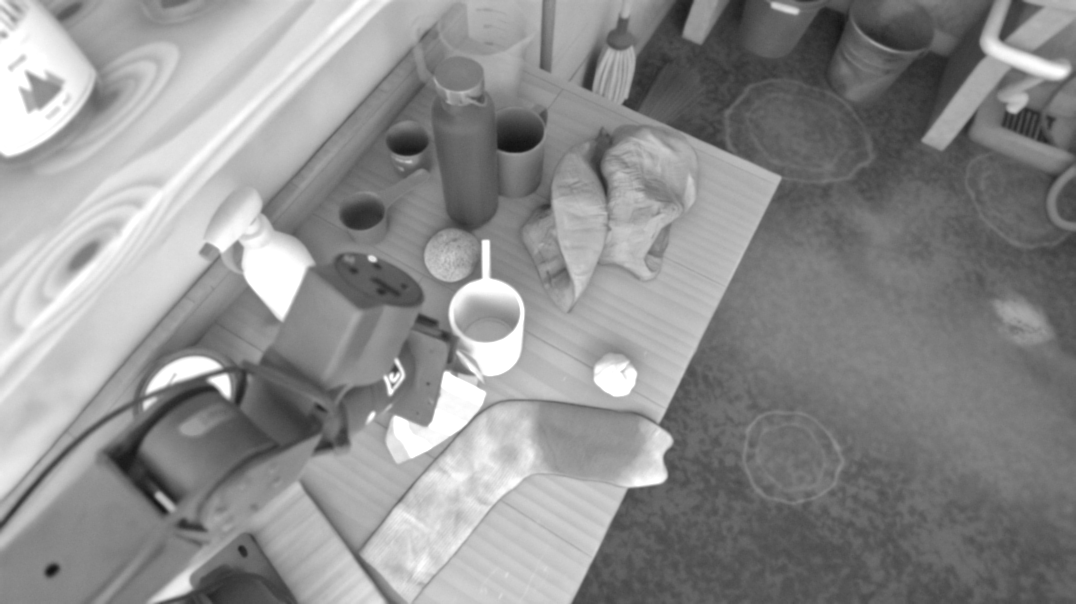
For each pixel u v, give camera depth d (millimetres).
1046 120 2135
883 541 1529
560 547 677
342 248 835
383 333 361
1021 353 1757
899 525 1546
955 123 1989
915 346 1762
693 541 1525
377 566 660
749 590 1478
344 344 342
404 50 907
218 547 658
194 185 375
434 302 803
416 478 706
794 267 1867
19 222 346
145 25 416
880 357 1745
